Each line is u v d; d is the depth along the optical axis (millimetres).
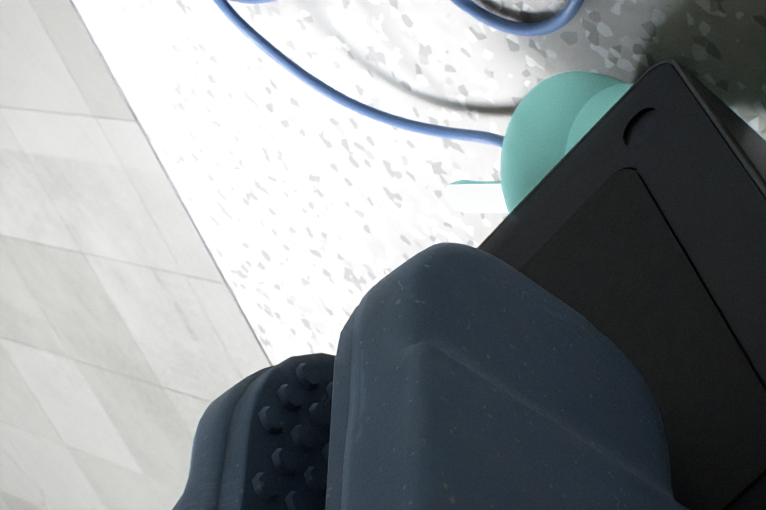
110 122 2649
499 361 168
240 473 171
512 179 261
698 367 194
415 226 346
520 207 241
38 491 4142
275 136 362
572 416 171
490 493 151
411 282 166
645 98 231
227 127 373
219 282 2745
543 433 163
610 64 276
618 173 226
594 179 230
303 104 346
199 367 3010
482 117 308
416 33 306
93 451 3681
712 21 255
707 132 216
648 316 206
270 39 339
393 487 148
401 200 344
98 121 2675
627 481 169
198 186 399
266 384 180
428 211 340
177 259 2794
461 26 296
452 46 301
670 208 214
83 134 2741
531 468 158
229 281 420
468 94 307
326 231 372
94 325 3222
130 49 381
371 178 346
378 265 366
